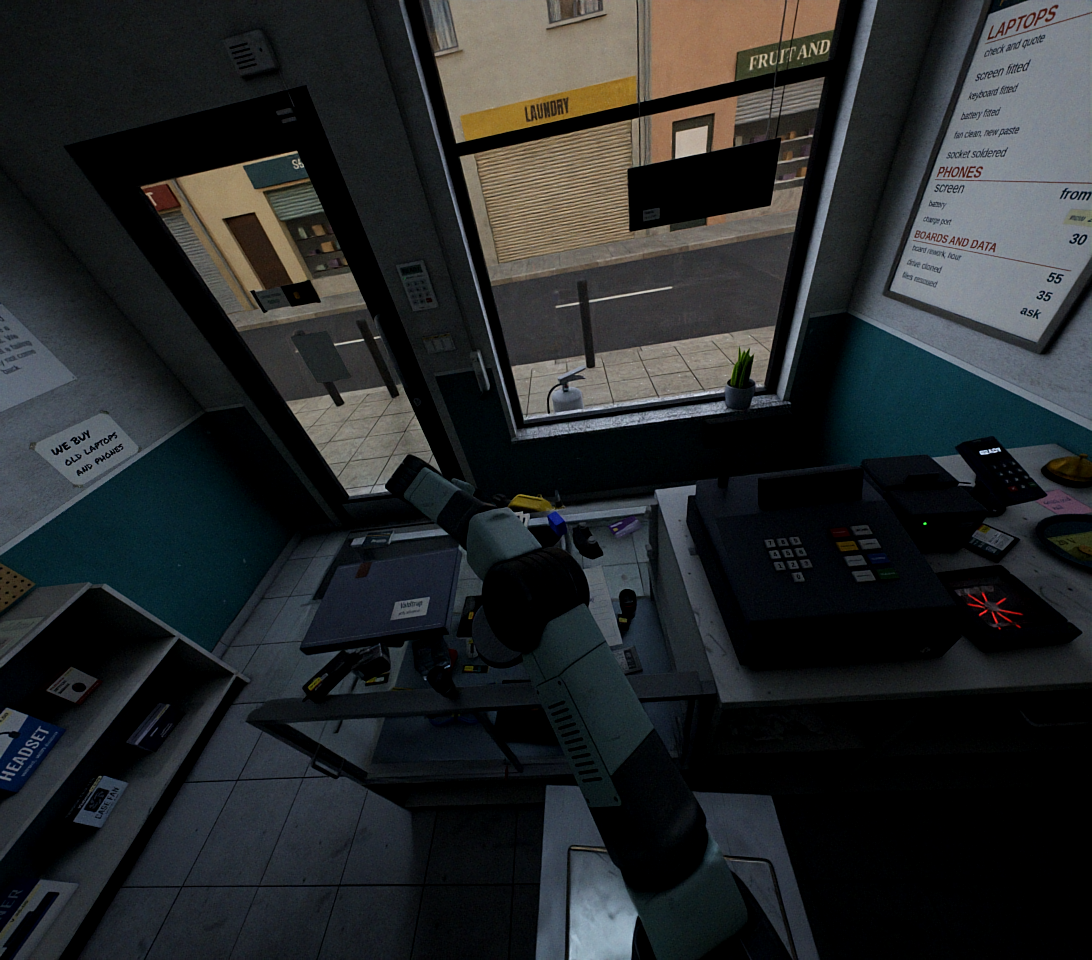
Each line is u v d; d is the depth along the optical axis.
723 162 1.495
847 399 1.872
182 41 1.272
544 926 0.618
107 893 1.339
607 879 0.486
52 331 1.569
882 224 1.538
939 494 0.834
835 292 1.747
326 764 1.028
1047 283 1.027
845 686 0.692
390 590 0.992
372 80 1.327
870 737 0.937
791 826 1.220
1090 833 1.088
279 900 1.280
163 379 1.963
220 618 2.094
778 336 1.970
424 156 1.454
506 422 2.191
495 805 1.382
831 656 0.690
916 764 1.207
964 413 1.303
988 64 1.097
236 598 2.198
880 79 1.318
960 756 1.204
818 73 1.378
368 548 1.176
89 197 1.541
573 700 0.372
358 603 0.976
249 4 1.221
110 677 1.515
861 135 1.409
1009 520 0.897
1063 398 1.030
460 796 1.333
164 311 1.818
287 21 1.243
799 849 1.179
